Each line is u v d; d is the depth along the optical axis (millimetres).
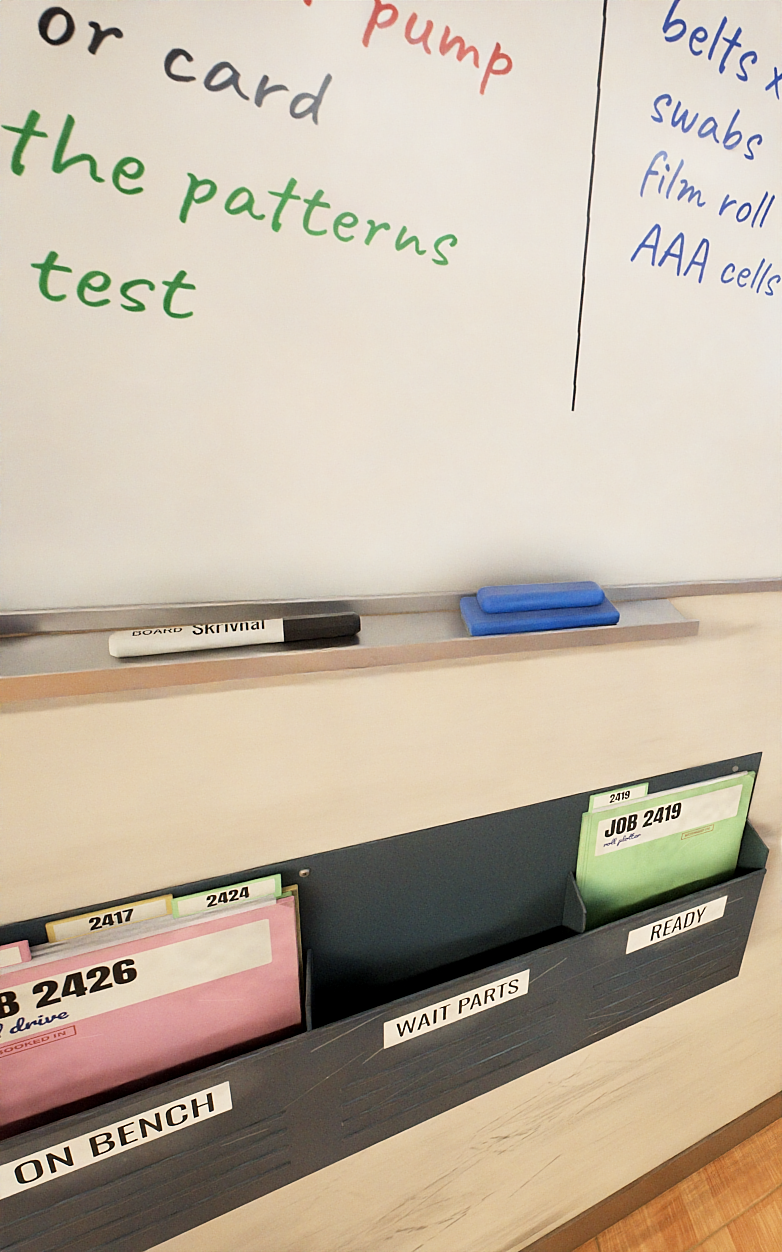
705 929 807
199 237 365
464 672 568
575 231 467
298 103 365
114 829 469
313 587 466
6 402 350
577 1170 987
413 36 380
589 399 520
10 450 358
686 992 840
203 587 430
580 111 439
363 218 400
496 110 415
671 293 522
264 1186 591
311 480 439
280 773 517
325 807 548
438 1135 787
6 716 412
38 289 340
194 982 521
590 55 430
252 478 421
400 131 393
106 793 458
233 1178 569
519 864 683
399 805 585
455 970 693
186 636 398
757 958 1028
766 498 657
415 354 443
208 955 520
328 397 426
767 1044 1164
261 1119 560
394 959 644
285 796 527
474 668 572
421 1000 605
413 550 493
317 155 378
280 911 539
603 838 723
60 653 379
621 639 537
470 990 633
